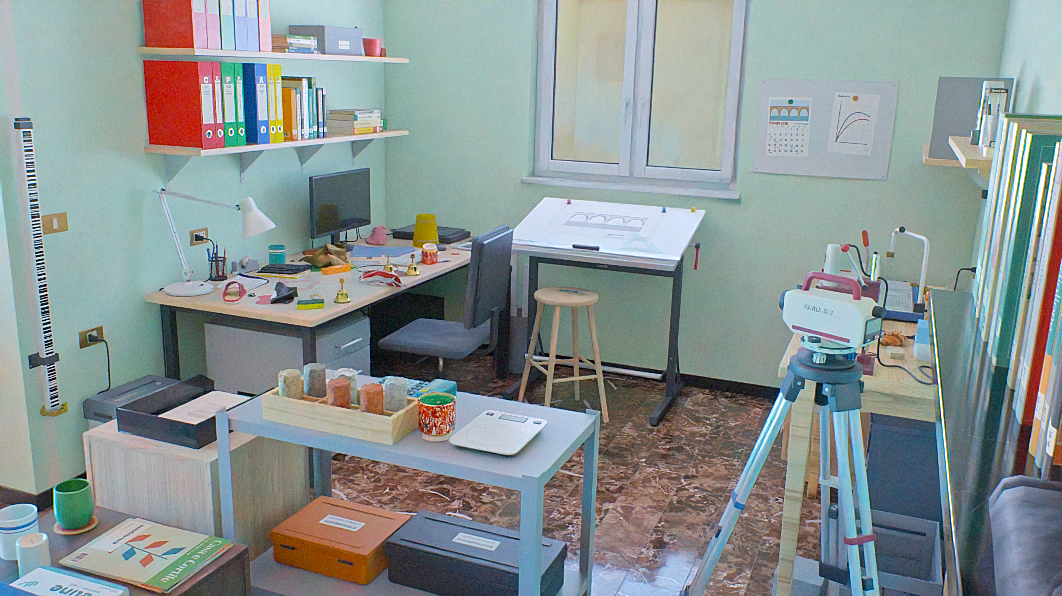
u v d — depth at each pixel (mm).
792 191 4697
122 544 2028
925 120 4389
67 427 3595
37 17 3261
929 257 4515
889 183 4511
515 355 5245
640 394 4980
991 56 4226
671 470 4034
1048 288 741
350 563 2160
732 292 4930
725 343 5007
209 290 3907
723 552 3351
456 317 5623
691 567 3243
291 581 2181
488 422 2042
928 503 3233
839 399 1945
